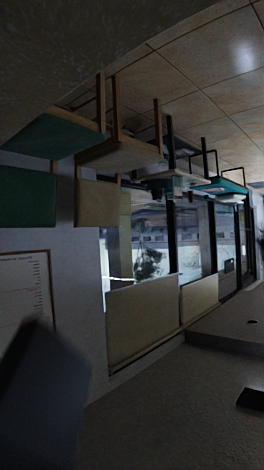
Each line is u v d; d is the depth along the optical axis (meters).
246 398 1.747
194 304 3.472
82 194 1.769
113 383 2.153
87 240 2.019
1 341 1.454
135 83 1.520
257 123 2.143
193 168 3.472
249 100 1.732
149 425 1.640
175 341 2.952
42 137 1.180
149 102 1.774
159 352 2.697
